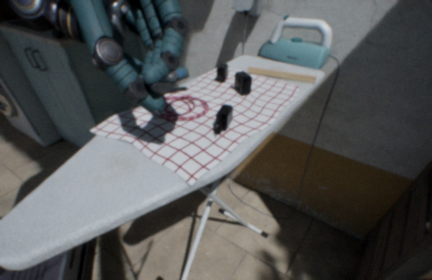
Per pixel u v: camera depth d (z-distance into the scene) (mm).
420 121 845
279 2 883
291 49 839
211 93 659
